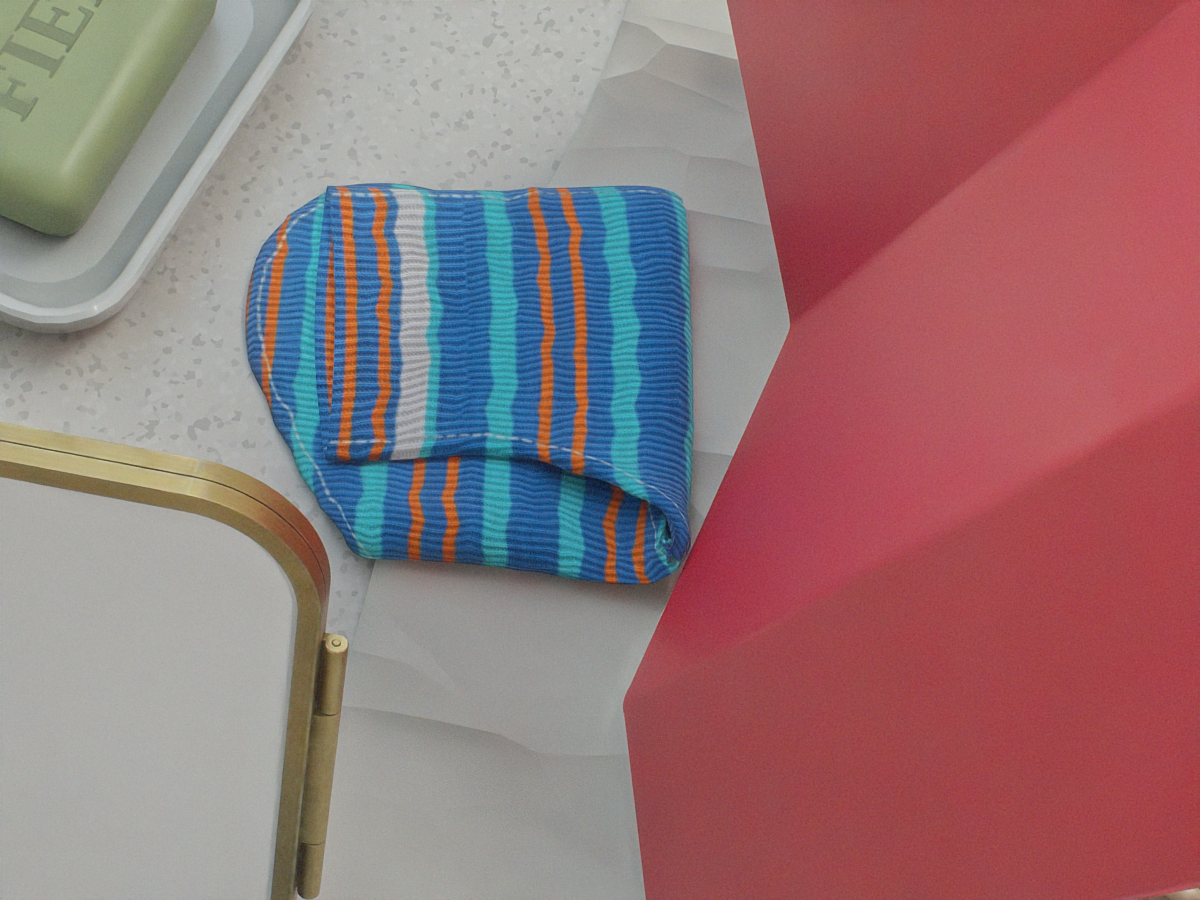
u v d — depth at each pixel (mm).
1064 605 353
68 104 561
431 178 596
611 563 547
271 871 475
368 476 553
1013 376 394
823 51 538
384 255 578
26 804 470
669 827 503
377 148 598
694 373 578
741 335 584
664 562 541
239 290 578
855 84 525
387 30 613
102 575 425
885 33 510
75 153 556
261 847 470
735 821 470
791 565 459
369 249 578
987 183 470
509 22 618
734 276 591
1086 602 348
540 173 599
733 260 593
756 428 544
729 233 596
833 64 534
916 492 410
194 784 460
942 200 494
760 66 568
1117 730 341
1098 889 347
